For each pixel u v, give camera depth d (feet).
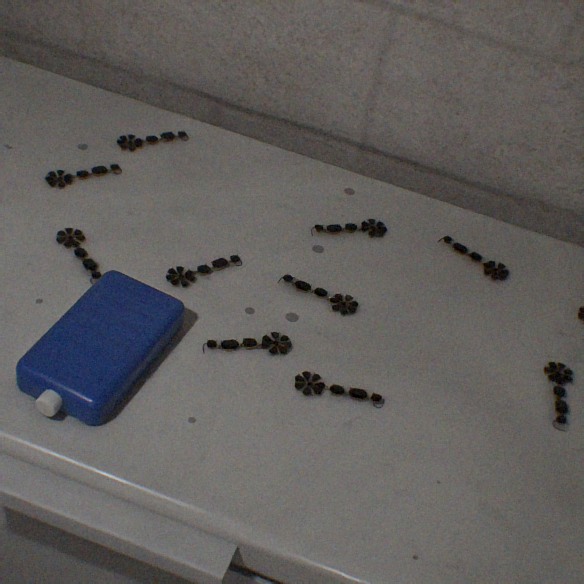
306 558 2.957
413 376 3.495
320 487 3.119
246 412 3.283
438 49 4.213
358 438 3.273
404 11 4.162
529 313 3.800
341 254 3.884
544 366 3.617
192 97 4.752
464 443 3.319
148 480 3.049
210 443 3.177
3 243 3.669
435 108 4.379
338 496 3.105
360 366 3.493
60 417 3.166
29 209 3.815
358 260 3.874
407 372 3.504
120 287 3.434
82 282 3.588
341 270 3.821
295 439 3.234
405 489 3.158
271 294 3.679
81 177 3.963
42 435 3.110
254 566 3.044
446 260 3.945
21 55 4.928
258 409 3.299
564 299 3.882
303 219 3.997
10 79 4.377
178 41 4.595
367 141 4.587
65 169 4.008
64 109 4.281
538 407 3.475
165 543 2.980
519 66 4.143
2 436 3.098
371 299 3.733
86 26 4.707
